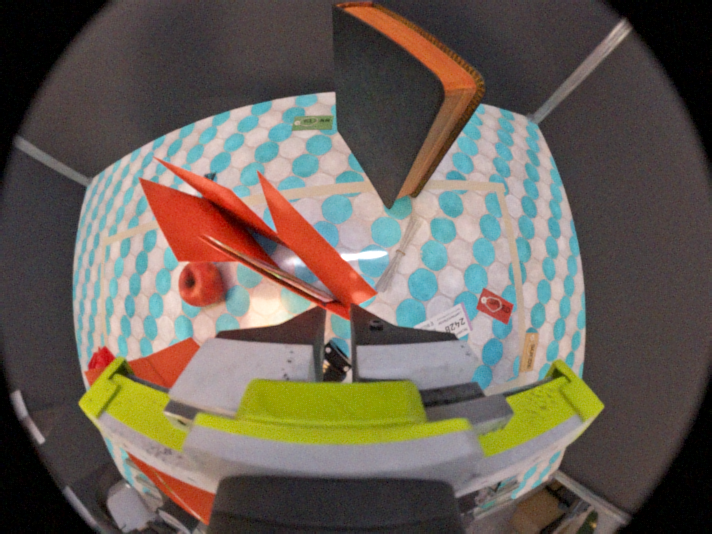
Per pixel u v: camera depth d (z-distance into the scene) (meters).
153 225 0.326
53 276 0.212
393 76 0.144
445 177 0.358
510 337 0.333
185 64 0.200
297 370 0.058
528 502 0.836
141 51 0.117
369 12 0.130
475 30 0.196
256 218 0.187
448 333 0.079
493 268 0.345
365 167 0.333
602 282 0.295
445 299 0.335
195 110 0.320
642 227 0.175
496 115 0.388
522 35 0.169
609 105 0.158
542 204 0.367
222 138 0.351
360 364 0.061
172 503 0.197
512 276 0.345
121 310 0.303
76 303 0.290
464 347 0.067
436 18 0.189
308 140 0.355
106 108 0.172
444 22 0.194
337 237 0.338
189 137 0.350
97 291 0.301
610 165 0.221
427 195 0.353
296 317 0.099
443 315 0.332
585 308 0.346
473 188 0.359
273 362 0.059
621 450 0.126
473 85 0.123
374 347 0.069
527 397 0.055
